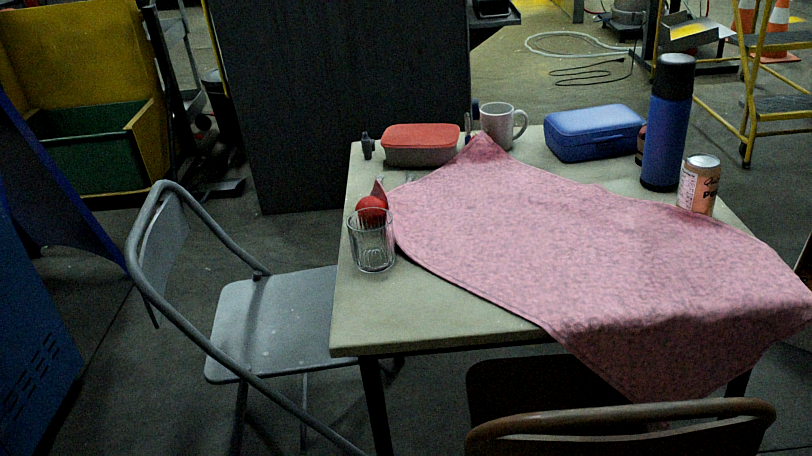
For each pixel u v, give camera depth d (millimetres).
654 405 703
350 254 1104
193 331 1151
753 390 1679
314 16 2273
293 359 1289
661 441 726
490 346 973
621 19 4550
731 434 739
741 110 3308
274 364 1281
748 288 923
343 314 963
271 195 2677
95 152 2718
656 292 940
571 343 902
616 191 1221
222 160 3277
